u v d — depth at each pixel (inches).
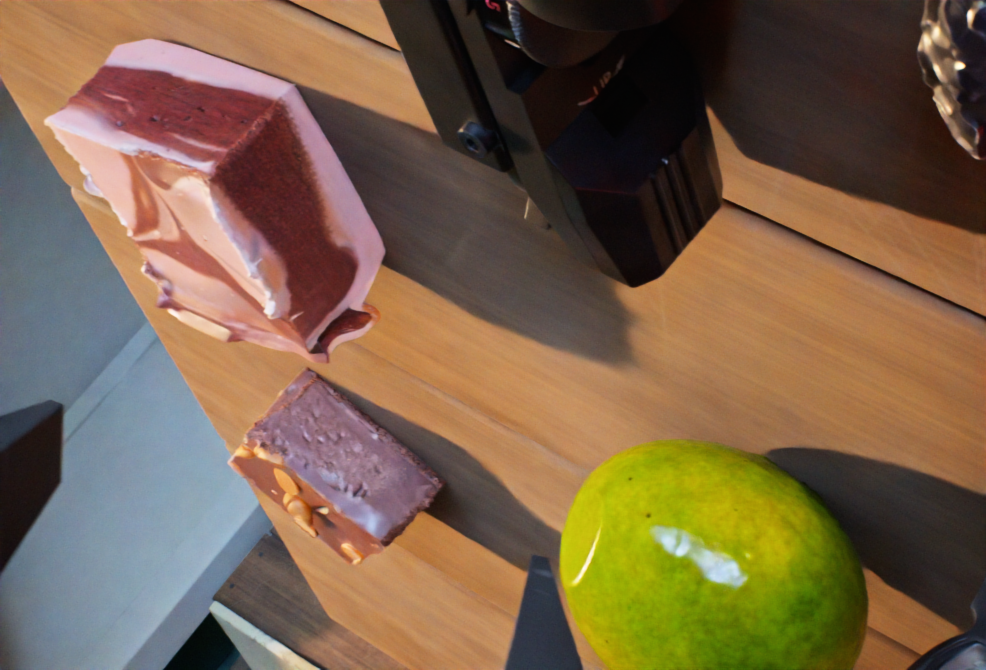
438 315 17.32
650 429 16.30
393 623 27.83
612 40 10.90
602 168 11.00
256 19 14.88
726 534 13.94
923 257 11.61
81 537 80.60
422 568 24.45
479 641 25.52
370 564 25.98
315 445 20.69
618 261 11.46
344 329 16.85
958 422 12.90
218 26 15.43
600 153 10.99
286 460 20.63
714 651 14.00
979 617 12.72
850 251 12.08
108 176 16.28
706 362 14.61
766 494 14.19
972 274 11.42
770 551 13.91
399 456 20.89
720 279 13.44
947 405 12.82
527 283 15.55
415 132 14.67
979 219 10.94
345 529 21.19
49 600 79.04
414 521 23.01
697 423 15.60
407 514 20.77
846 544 14.45
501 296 16.09
